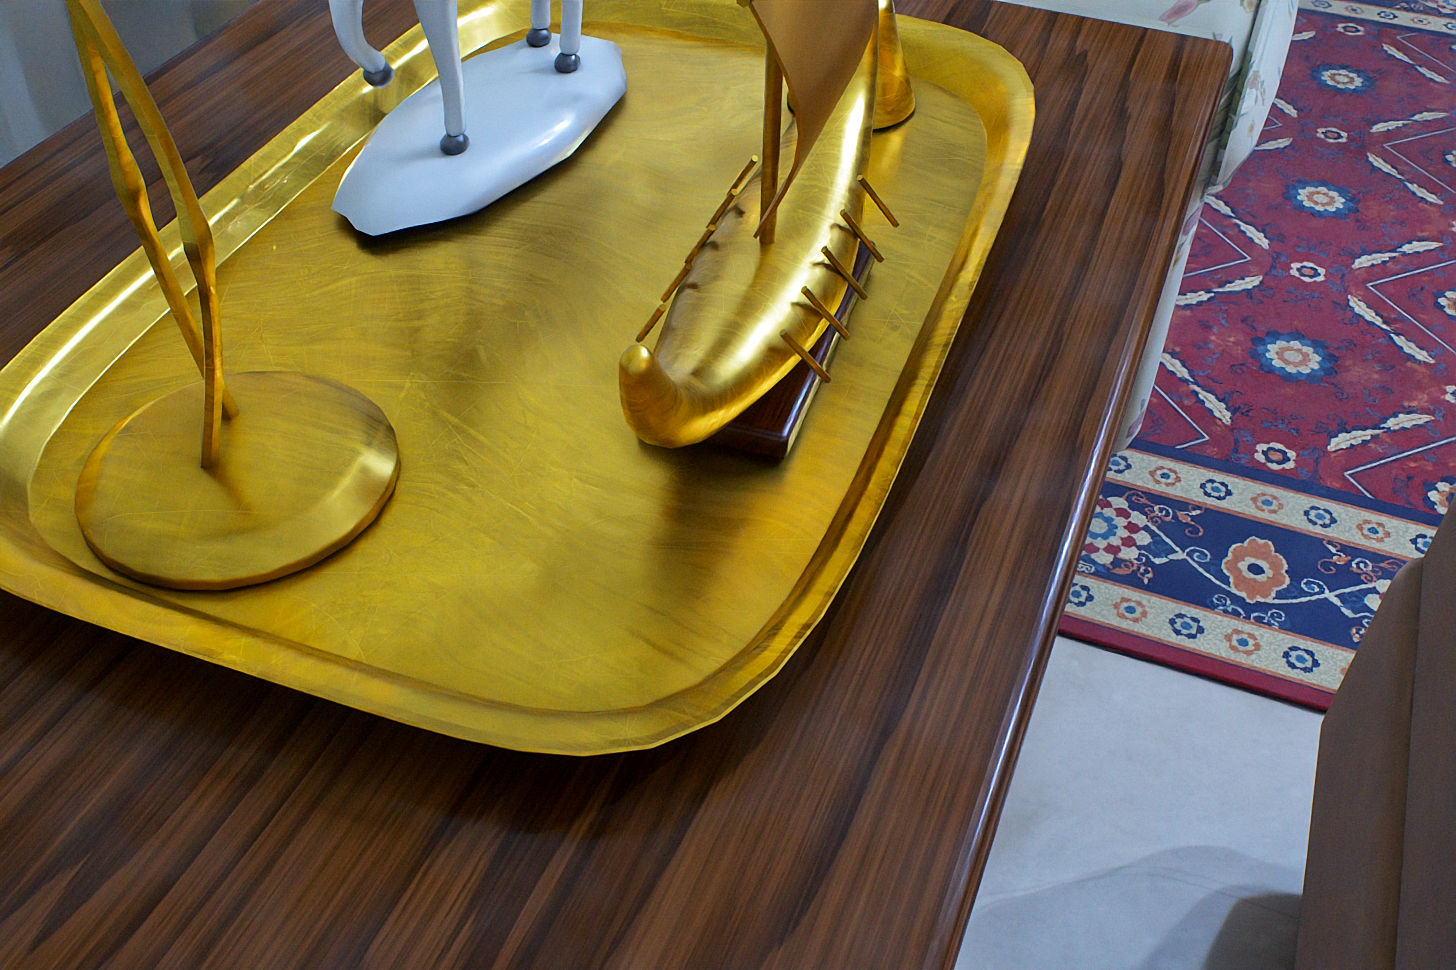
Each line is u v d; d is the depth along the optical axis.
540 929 0.356
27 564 0.421
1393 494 1.392
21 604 0.433
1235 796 1.134
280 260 0.568
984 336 0.543
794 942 0.354
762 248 0.498
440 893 0.363
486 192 0.591
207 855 0.370
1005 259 0.583
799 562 0.448
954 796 0.388
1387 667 0.861
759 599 0.436
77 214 0.595
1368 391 1.511
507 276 0.562
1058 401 0.515
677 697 0.391
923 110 0.670
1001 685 0.417
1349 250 1.714
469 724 0.379
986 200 0.588
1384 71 2.068
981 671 0.420
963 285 0.536
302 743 0.397
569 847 0.373
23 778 0.386
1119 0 0.986
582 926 0.357
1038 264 0.581
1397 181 1.836
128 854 0.370
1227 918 1.053
